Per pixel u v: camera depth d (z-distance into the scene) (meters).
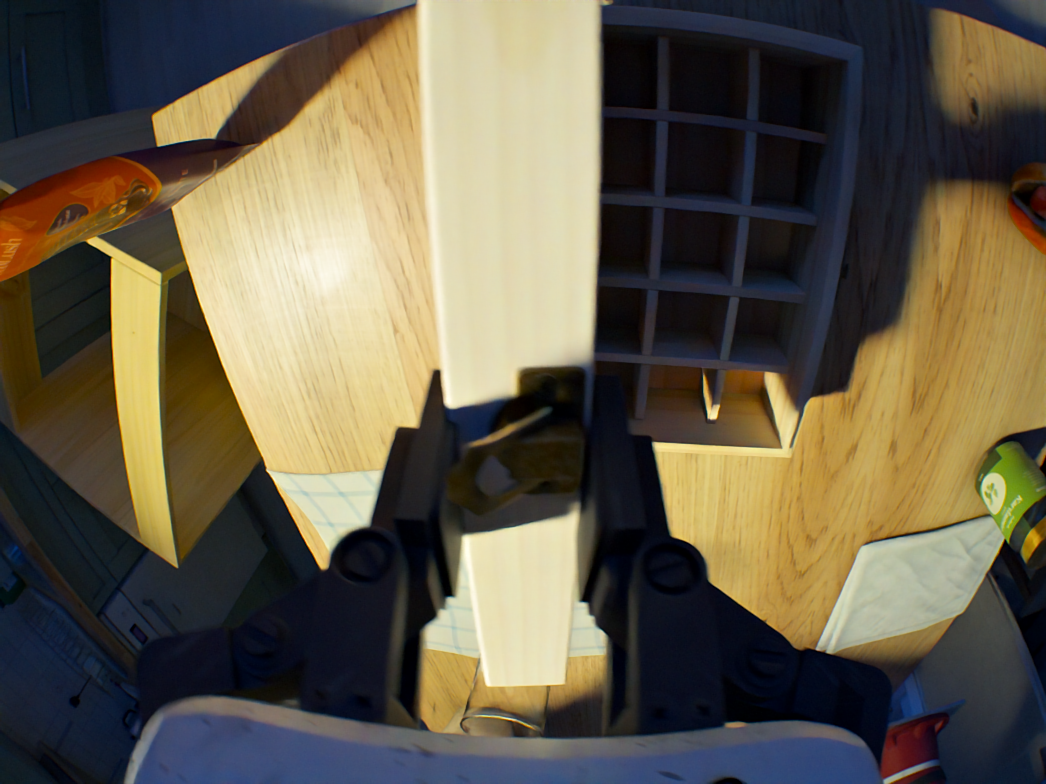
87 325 1.057
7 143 0.435
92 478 0.727
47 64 0.720
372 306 0.301
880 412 0.281
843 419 0.289
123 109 1.066
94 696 1.227
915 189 0.208
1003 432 0.267
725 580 0.380
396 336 0.309
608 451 0.087
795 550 0.353
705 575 0.070
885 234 0.226
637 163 0.232
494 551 0.111
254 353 0.334
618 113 0.190
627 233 0.252
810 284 0.210
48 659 1.069
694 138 0.220
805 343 0.217
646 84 0.210
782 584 0.376
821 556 0.354
